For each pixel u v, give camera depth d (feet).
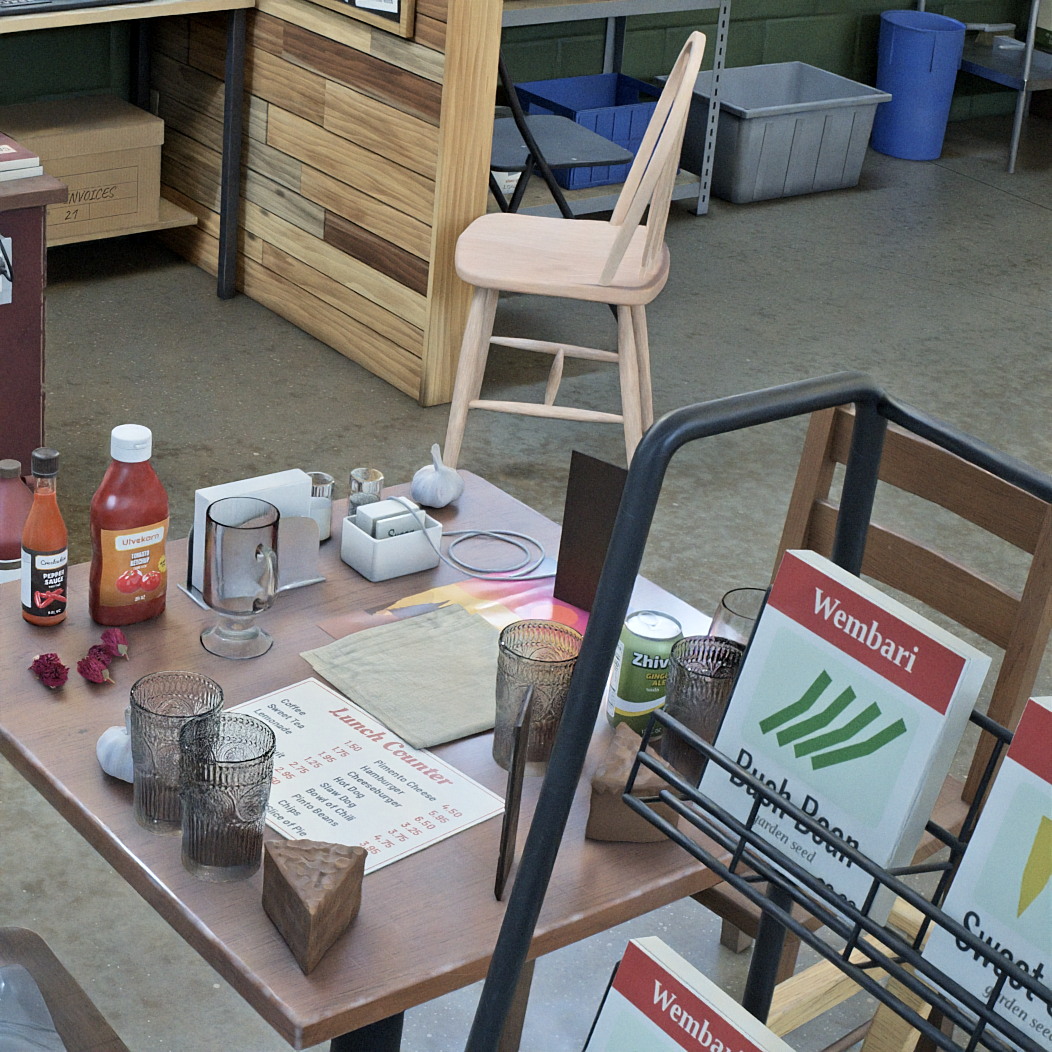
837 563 3.448
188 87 17.392
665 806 6.198
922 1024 2.854
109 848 6.278
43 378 12.623
